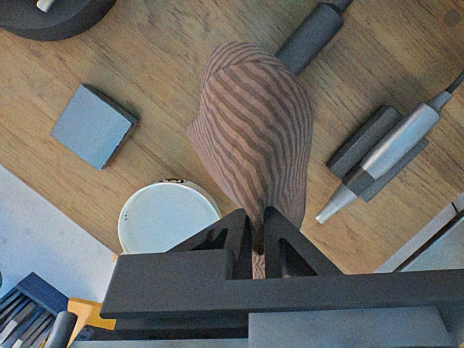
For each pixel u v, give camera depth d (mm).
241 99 131
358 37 298
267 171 122
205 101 150
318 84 310
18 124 331
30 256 1327
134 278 82
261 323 71
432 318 67
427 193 330
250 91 131
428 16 291
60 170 341
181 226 343
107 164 327
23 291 1257
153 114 323
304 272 113
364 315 69
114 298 78
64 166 340
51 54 313
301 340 68
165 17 301
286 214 156
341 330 68
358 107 313
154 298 77
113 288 81
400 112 313
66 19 279
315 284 74
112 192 344
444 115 311
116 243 358
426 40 296
